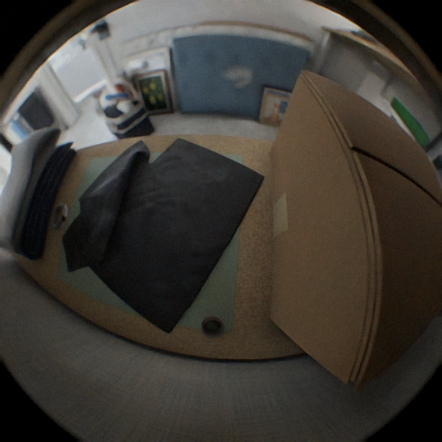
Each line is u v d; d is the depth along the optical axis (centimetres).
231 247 20.3
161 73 72.5
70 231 19.3
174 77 81.7
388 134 7.8
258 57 59.1
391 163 6.3
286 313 13.0
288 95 78.5
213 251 20.0
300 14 27.2
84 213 20.4
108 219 19.9
